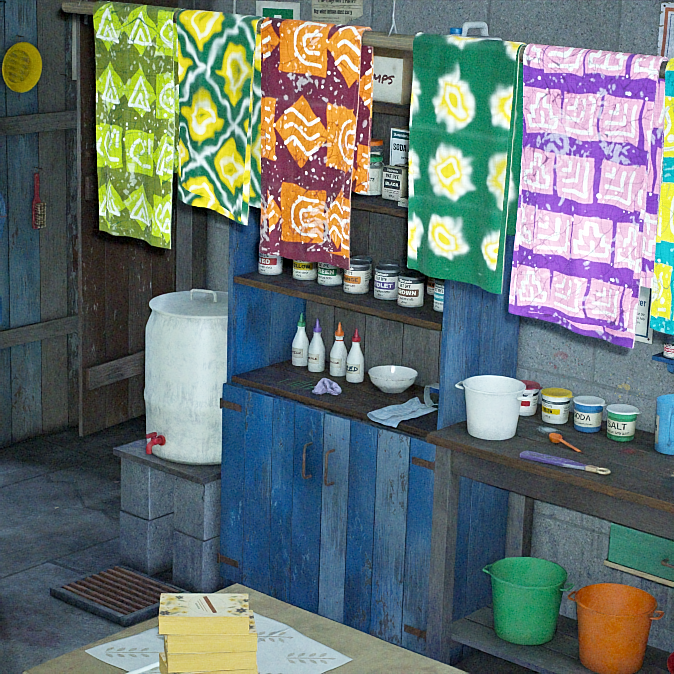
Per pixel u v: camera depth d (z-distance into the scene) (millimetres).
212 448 5781
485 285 2770
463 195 2767
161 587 5840
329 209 2965
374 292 5309
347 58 2868
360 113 2921
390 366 5586
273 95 2994
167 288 7727
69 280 7389
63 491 6794
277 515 5573
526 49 2636
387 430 5198
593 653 4903
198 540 5778
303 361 5757
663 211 2535
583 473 4671
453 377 5072
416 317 5083
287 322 5799
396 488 5213
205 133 3122
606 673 4902
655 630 5179
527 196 2686
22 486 6835
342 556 5413
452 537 5043
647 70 2500
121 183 3299
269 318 5723
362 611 5399
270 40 2974
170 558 6054
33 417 7381
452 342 5032
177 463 5814
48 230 7243
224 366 5716
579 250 2633
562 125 2617
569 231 2645
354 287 5344
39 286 7264
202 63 3090
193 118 3129
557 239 2669
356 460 5301
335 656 3600
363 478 5295
